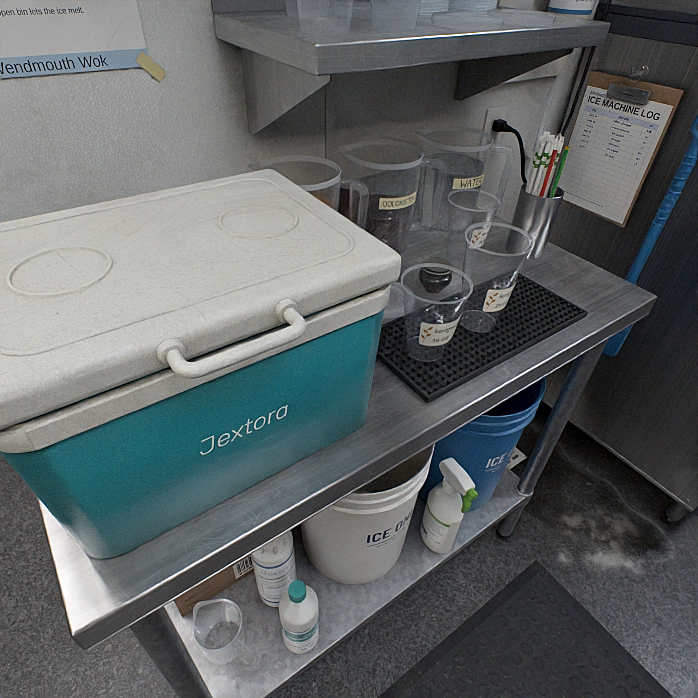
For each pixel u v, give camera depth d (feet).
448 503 3.458
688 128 3.505
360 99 3.018
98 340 1.140
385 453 1.941
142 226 1.584
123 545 1.544
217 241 1.526
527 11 2.863
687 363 4.111
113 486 1.360
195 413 1.381
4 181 2.186
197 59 2.366
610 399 4.864
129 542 1.553
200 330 1.218
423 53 2.011
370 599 3.551
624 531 4.935
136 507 1.472
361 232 1.608
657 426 4.547
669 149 3.651
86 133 2.267
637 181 3.838
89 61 2.118
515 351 2.403
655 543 4.847
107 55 2.143
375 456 1.925
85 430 1.177
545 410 6.184
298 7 2.486
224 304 1.269
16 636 4.010
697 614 4.341
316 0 2.519
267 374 1.465
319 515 3.072
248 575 3.651
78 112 2.204
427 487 4.031
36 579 4.363
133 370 1.163
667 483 4.676
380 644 4.063
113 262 1.408
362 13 2.485
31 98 2.079
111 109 2.273
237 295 1.303
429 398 2.137
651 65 3.553
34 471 1.194
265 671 3.180
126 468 1.348
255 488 1.794
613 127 3.840
